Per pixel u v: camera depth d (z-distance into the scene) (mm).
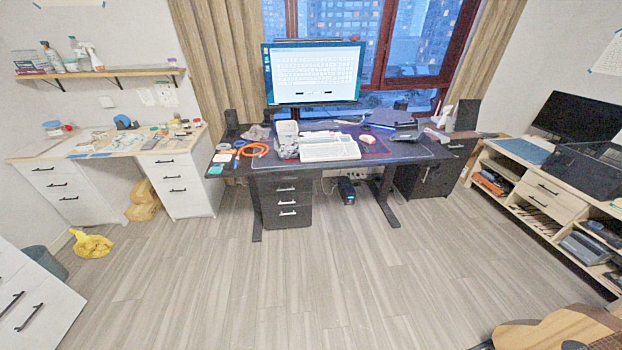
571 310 807
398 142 1555
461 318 1287
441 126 1839
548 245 1699
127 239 1788
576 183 1387
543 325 883
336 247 1703
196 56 1584
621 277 1309
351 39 1411
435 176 1602
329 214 1999
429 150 1459
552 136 1993
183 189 1724
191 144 1569
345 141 1495
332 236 1792
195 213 1888
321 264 1584
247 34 1573
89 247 1582
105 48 1564
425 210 2029
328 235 1801
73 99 1734
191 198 1786
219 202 2112
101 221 1820
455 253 1649
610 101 1626
